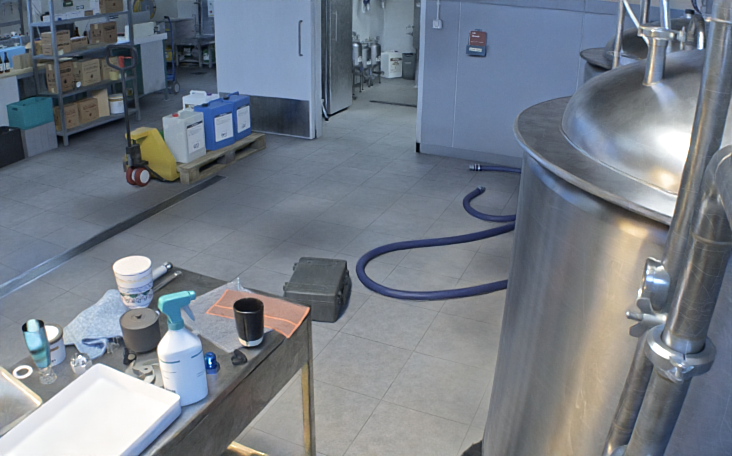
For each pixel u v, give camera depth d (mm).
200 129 5180
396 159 5687
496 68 5289
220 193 4834
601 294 997
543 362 1176
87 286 3396
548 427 1175
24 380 1287
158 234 4092
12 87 5857
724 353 831
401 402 2525
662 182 936
